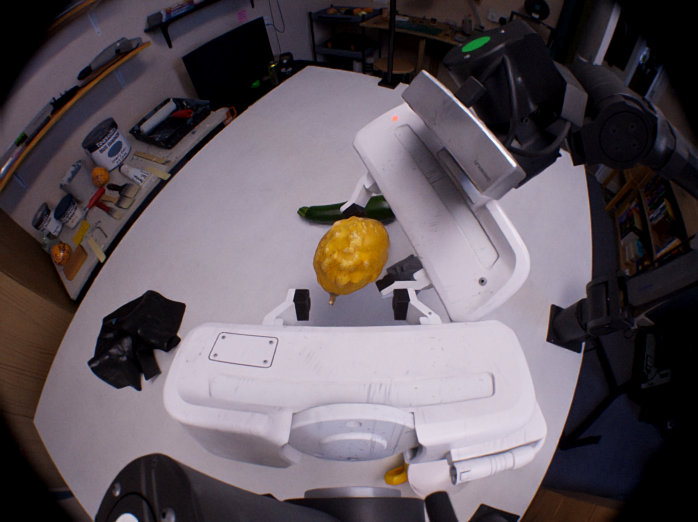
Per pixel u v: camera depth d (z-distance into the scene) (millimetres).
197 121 832
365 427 100
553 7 832
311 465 354
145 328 401
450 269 193
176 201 613
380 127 236
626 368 956
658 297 200
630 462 655
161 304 471
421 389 121
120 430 360
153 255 543
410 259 506
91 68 547
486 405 106
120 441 348
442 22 1388
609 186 1563
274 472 347
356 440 103
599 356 1025
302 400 117
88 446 327
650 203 972
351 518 62
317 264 236
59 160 641
